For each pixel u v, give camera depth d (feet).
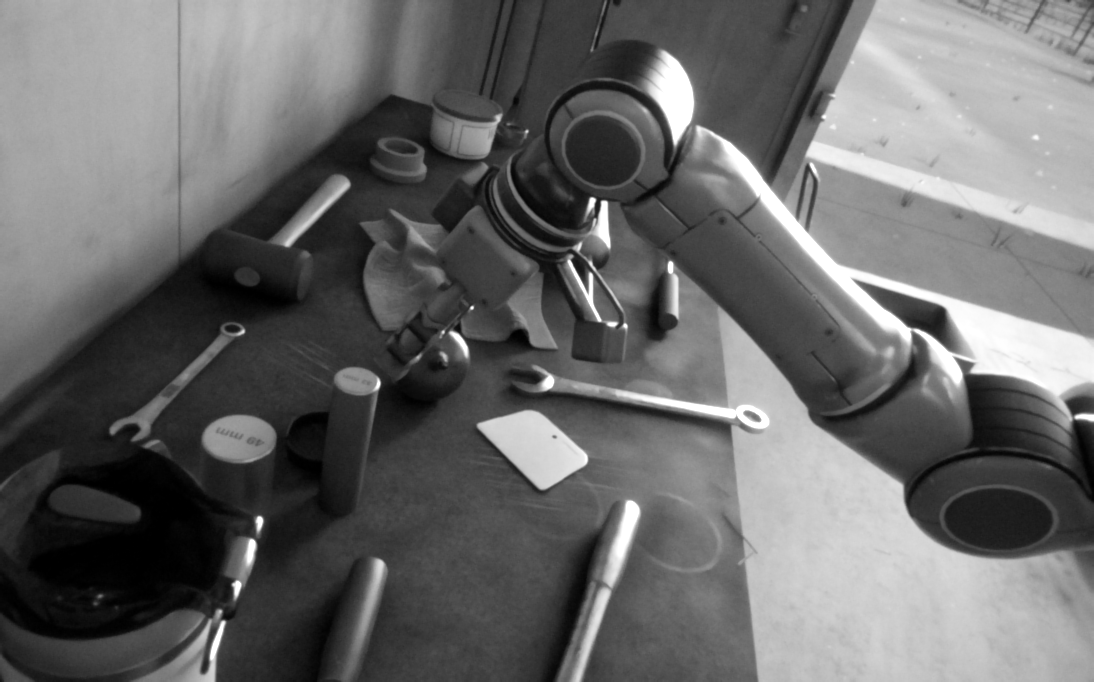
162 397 2.266
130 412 2.208
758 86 9.962
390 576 1.971
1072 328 12.849
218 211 3.180
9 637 0.905
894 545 7.182
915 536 7.366
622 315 1.453
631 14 9.730
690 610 2.120
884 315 1.455
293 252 2.759
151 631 0.932
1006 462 1.402
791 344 1.430
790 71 9.815
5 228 1.993
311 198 3.352
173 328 2.556
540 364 2.910
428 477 2.288
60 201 2.177
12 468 1.956
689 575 2.225
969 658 6.258
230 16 2.812
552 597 2.042
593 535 2.261
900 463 1.505
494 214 1.449
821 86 9.531
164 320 2.579
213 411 2.292
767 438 8.089
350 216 3.498
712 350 3.314
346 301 2.935
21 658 0.915
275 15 3.171
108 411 2.191
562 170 1.322
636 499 2.432
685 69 9.978
